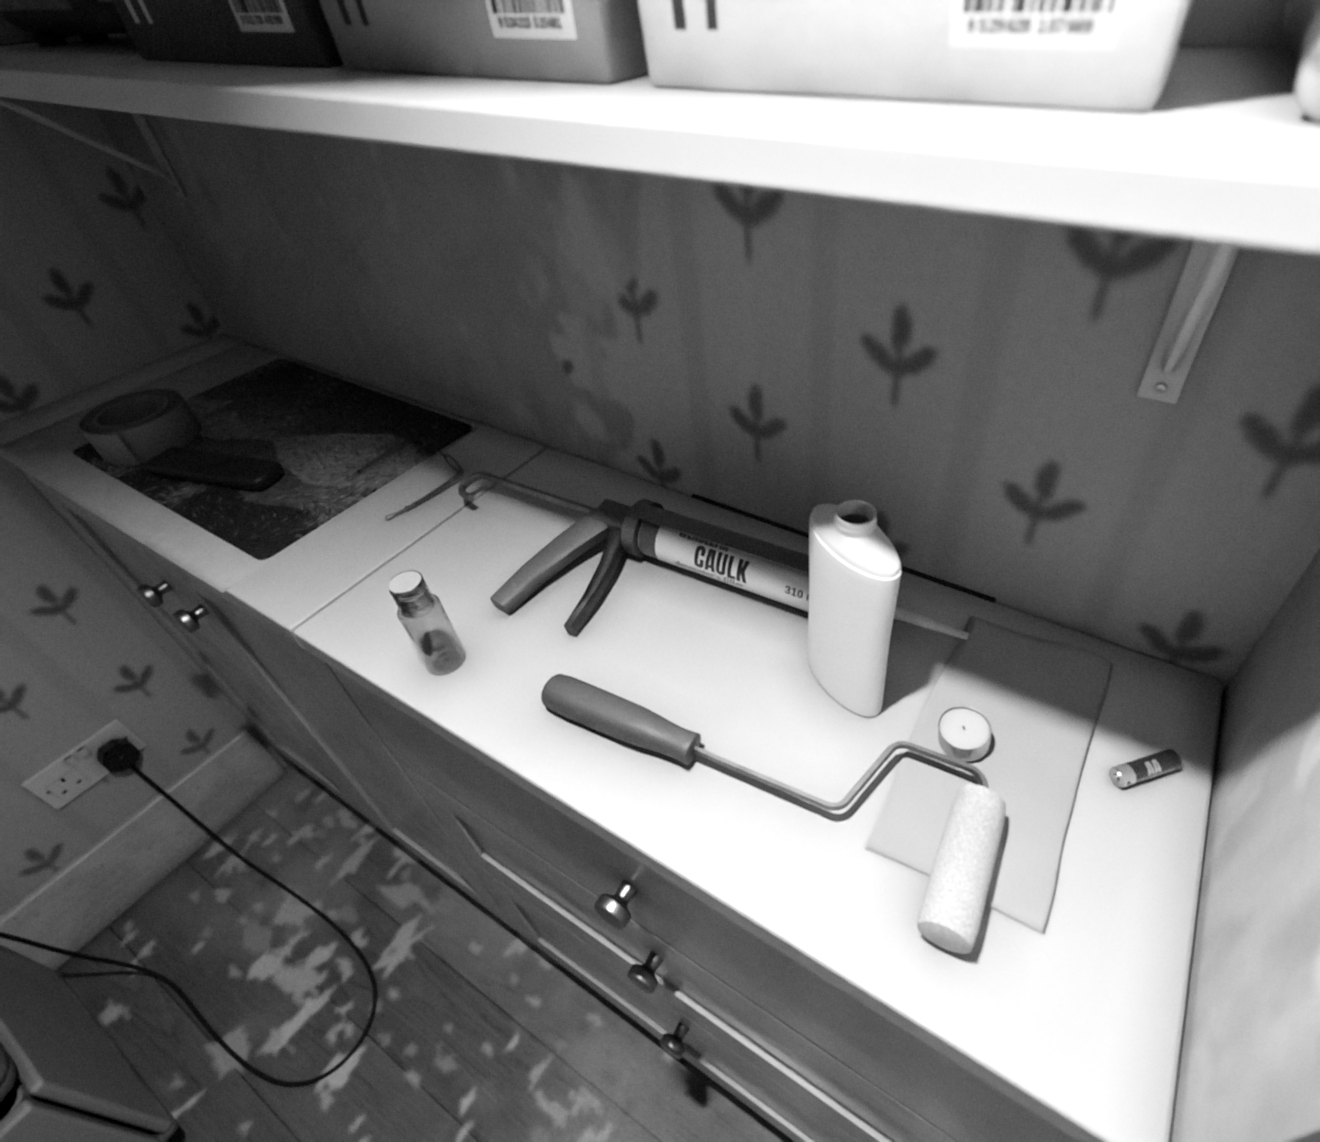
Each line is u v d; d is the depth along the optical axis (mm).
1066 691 560
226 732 1402
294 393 996
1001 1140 473
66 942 1251
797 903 450
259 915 1309
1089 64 243
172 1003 1205
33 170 931
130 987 1226
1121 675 572
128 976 1240
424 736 658
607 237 626
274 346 1110
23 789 1138
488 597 672
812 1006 518
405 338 898
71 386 1033
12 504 1017
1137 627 579
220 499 809
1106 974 412
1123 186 205
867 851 473
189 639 1186
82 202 981
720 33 299
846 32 275
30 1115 816
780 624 630
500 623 646
